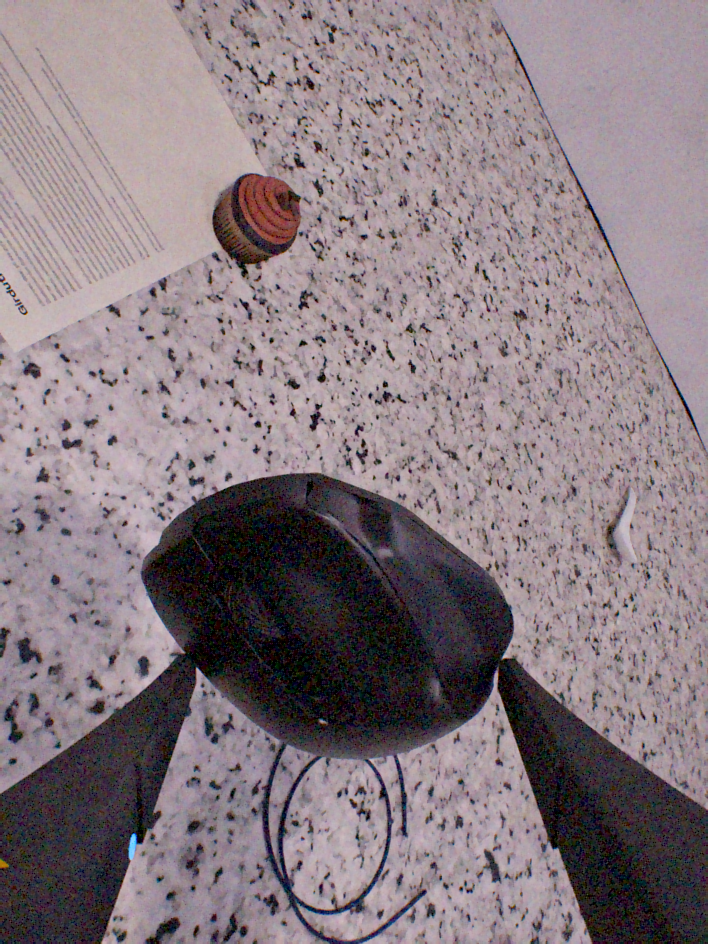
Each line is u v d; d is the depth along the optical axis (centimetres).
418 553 18.3
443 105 93.4
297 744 20.5
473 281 88.5
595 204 118.1
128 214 56.5
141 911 45.2
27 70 53.3
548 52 110.7
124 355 53.4
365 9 86.1
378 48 86.1
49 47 55.1
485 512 79.3
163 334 56.1
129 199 56.8
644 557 102.5
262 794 52.8
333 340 69.1
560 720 17.9
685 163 109.3
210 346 59.0
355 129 79.2
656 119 107.8
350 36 82.7
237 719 52.8
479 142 97.6
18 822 13.4
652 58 104.3
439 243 85.3
